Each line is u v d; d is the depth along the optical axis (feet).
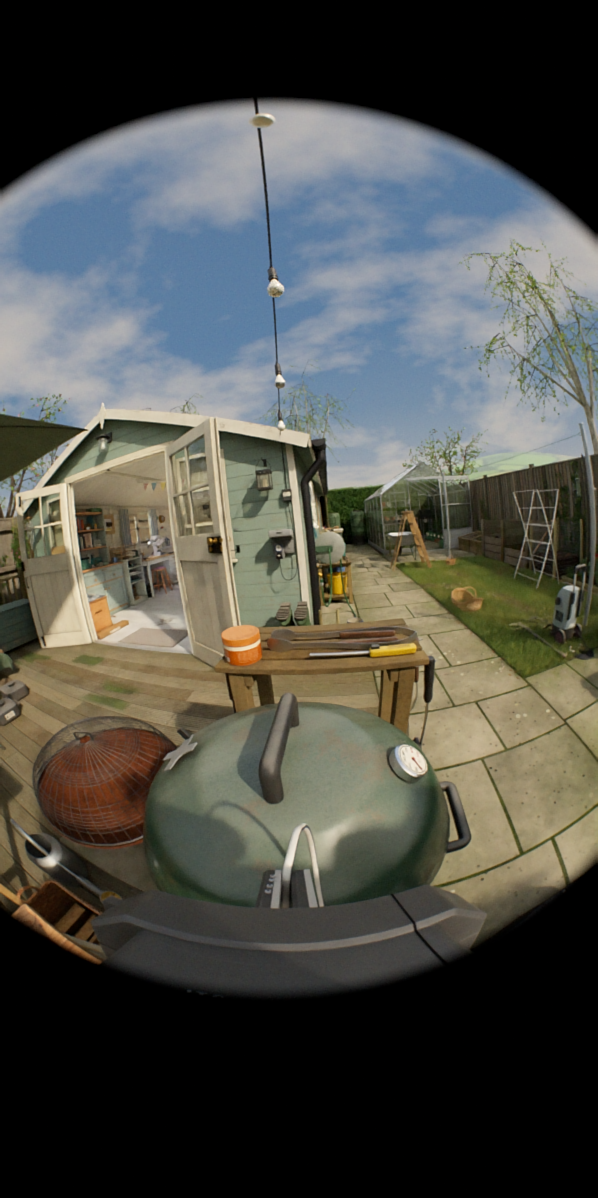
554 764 1.604
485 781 2.107
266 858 0.479
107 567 12.811
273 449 6.843
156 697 5.655
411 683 1.905
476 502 19.967
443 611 8.646
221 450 7.104
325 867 0.435
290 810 0.640
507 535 13.098
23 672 6.046
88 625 8.950
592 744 1.330
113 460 7.831
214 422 5.681
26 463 6.017
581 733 1.705
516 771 1.960
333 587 11.588
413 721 3.964
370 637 2.405
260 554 7.245
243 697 2.214
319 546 9.676
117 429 7.726
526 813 1.189
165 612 12.783
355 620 6.866
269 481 6.521
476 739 2.979
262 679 2.932
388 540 23.241
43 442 5.401
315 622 7.407
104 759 2.570
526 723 2.730
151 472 13.957
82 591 8.892
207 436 5.730
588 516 6.579
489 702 3.695
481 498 18.961
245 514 7.195
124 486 13.595
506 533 13.103
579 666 3.153
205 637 7.174
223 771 0.843
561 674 3.313
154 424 7.448
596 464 6.058
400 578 14.151
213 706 5.332
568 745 1.713
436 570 14.331
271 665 2.147
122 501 15.253
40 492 7.872
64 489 8.251
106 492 12.931
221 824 0.603
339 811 0.614
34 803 1.827
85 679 6.243
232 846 0.526
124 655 8.000
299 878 0.202
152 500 18.032
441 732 3.461
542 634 4.921
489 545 15.019
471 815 1.678
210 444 5.688
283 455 6.813
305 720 1.135
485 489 18.039
